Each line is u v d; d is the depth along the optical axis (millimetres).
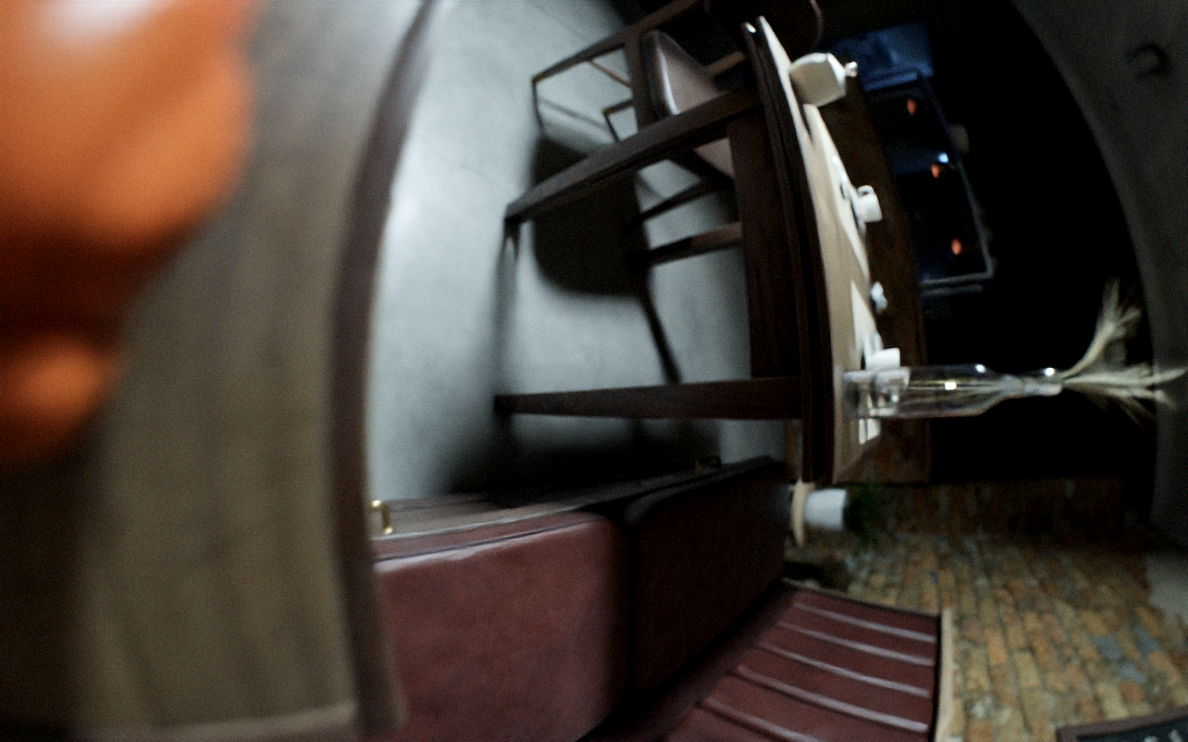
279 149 60
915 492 1900
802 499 1413
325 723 54
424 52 84
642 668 589
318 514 65
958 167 1835
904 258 2054
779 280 532
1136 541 699
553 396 813
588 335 1214
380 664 68
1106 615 469
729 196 2138
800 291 435
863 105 2179
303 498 63
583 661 489
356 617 66
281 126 60
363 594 69
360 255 75
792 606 995
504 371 988
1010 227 3823
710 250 1199
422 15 82
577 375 1170
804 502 1436
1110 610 471
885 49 4662
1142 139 593
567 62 993
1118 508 934
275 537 58
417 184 829
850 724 481
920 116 3921
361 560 70
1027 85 1367
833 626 847
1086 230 1256
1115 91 650
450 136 891
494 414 958
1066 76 1014
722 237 1133
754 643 819
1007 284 3913
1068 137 1136
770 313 539
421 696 315
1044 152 2155
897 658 664
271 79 56
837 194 632
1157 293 787
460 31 898
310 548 63
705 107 617
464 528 458
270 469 59
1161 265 720
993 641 699
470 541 404
